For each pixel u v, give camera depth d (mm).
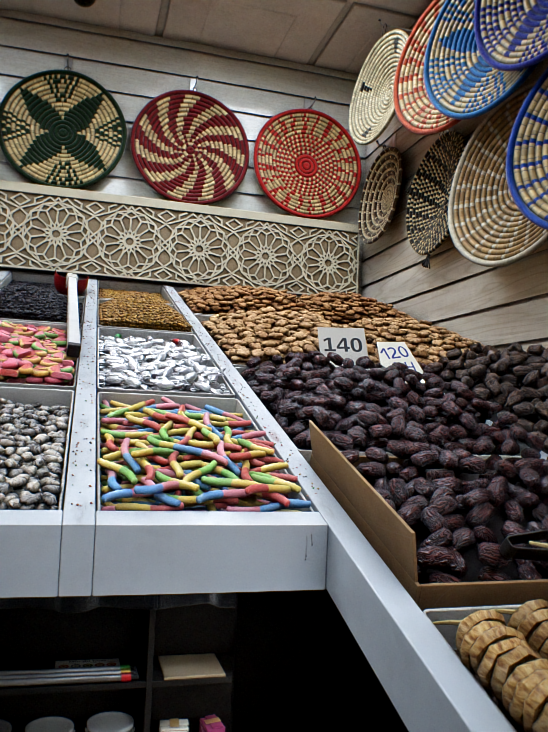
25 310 1530
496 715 436
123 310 1631
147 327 1594
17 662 2213
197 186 2466
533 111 1500
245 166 2509
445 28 1811
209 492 694
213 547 650
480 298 1847
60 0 2299
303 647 1170
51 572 609
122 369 1161
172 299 2101
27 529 605
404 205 2339
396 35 2134
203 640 2389
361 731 1191
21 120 2322
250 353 1365
